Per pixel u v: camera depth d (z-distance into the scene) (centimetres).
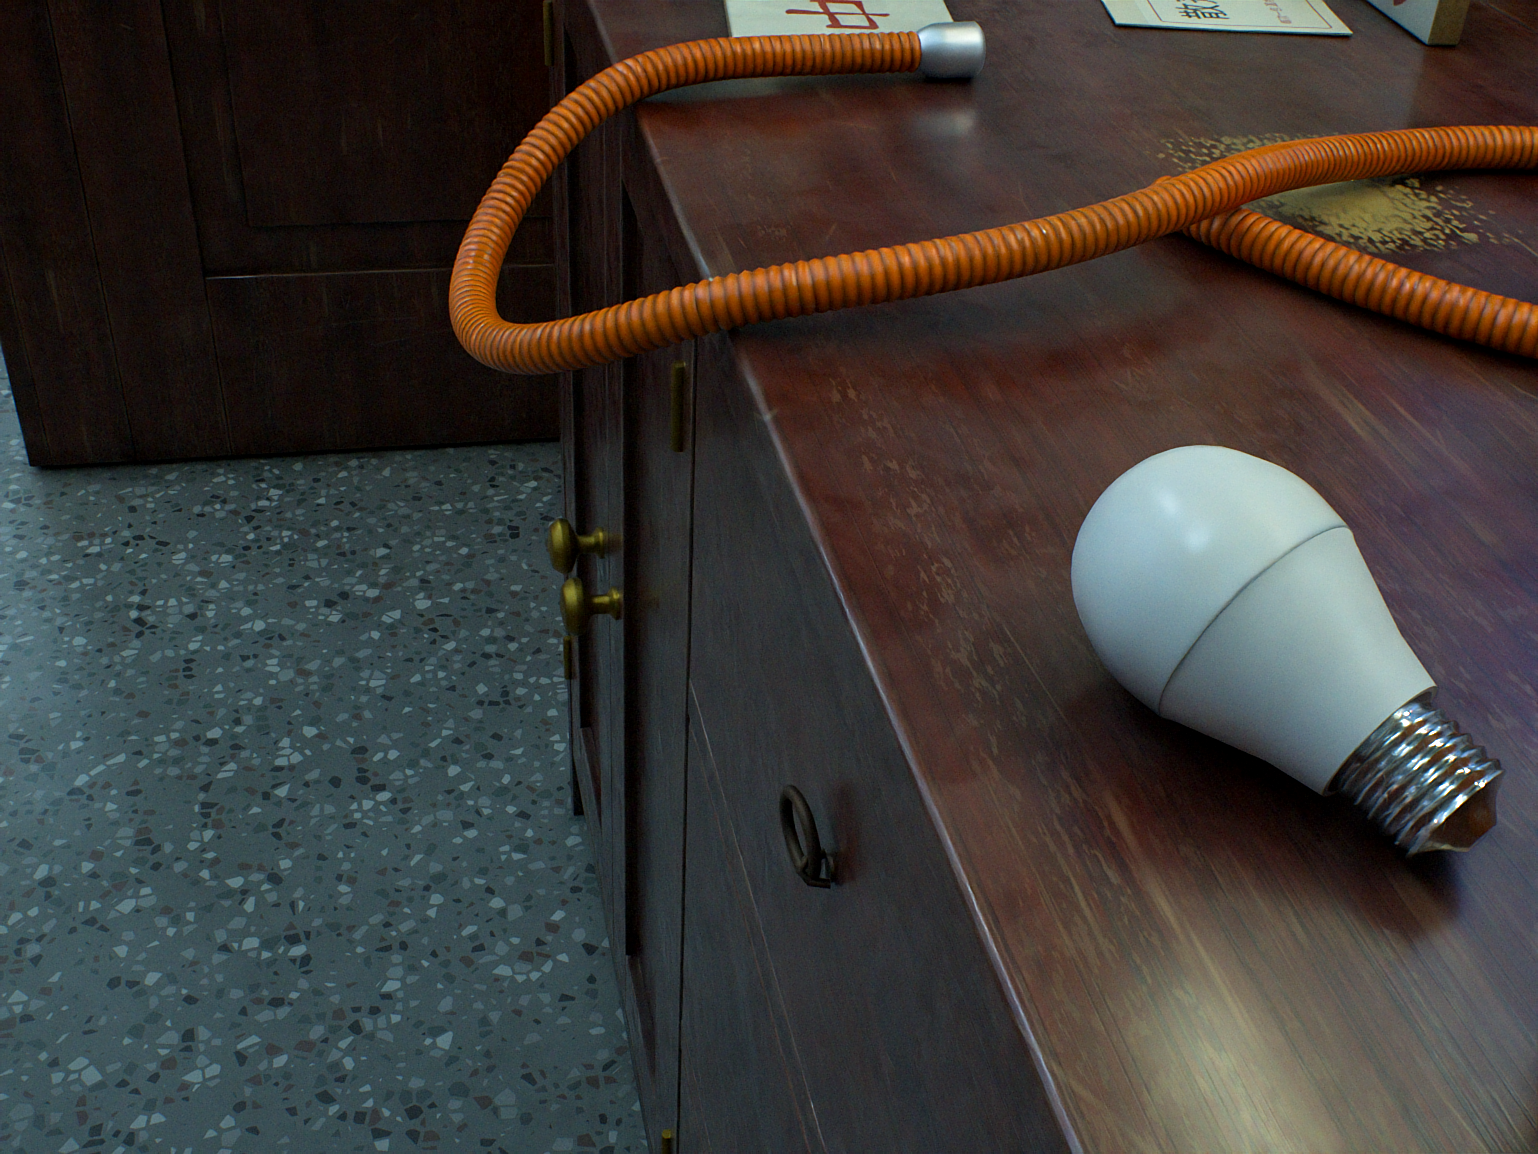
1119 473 46.8
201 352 179.1
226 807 143.9
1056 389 50.4
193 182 169.8
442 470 187.9
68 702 153.8
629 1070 124.0
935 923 35.8
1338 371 52.2
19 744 149.0
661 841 89.4
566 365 54.1
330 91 166.4
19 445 188.0
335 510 180.6
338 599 168.1
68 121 162.9
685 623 73.9
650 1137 108.9
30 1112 118.6
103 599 166.3
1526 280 58.2
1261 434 48.8
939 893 35.3
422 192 174.1
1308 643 34.2
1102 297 55.5
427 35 165.0
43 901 134.4
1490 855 35.3
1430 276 54.1
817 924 53.4
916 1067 43.3
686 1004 85.6
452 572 172.6
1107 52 75.4
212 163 169.0
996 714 38.2
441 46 165.9
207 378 181.0
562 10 100.1
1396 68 75.6
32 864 137.6
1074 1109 29.6
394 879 138.1
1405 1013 31.7
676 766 81.3
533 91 170.1
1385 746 33.9
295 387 183.5
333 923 134.0
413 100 168.4
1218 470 35.7
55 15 157.1
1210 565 34.5
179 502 180.5
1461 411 50.5
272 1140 117.8
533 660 161.8
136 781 145.9
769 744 58.4
